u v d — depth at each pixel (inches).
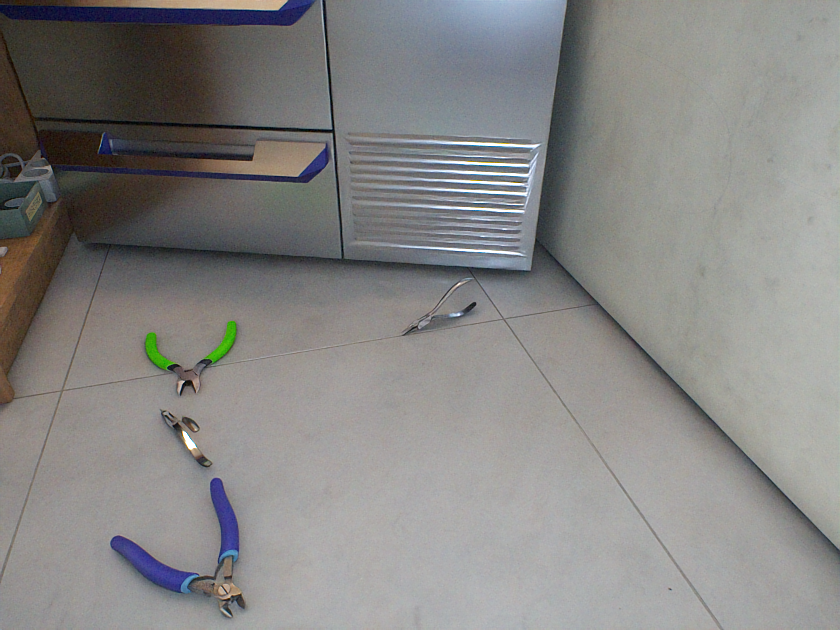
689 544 21.92
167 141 35.75
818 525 21.96
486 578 20.78
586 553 21.60
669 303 28.42
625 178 30.33
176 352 31.43
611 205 31.92
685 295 27.21
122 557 21.42
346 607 19.90
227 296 36.04
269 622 19.47
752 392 24.13
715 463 25.16
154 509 23.15
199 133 35.18
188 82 33.52
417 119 33.05
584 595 20.27
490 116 32.45
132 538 22.08
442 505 23.34
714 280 25.27
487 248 36.89
